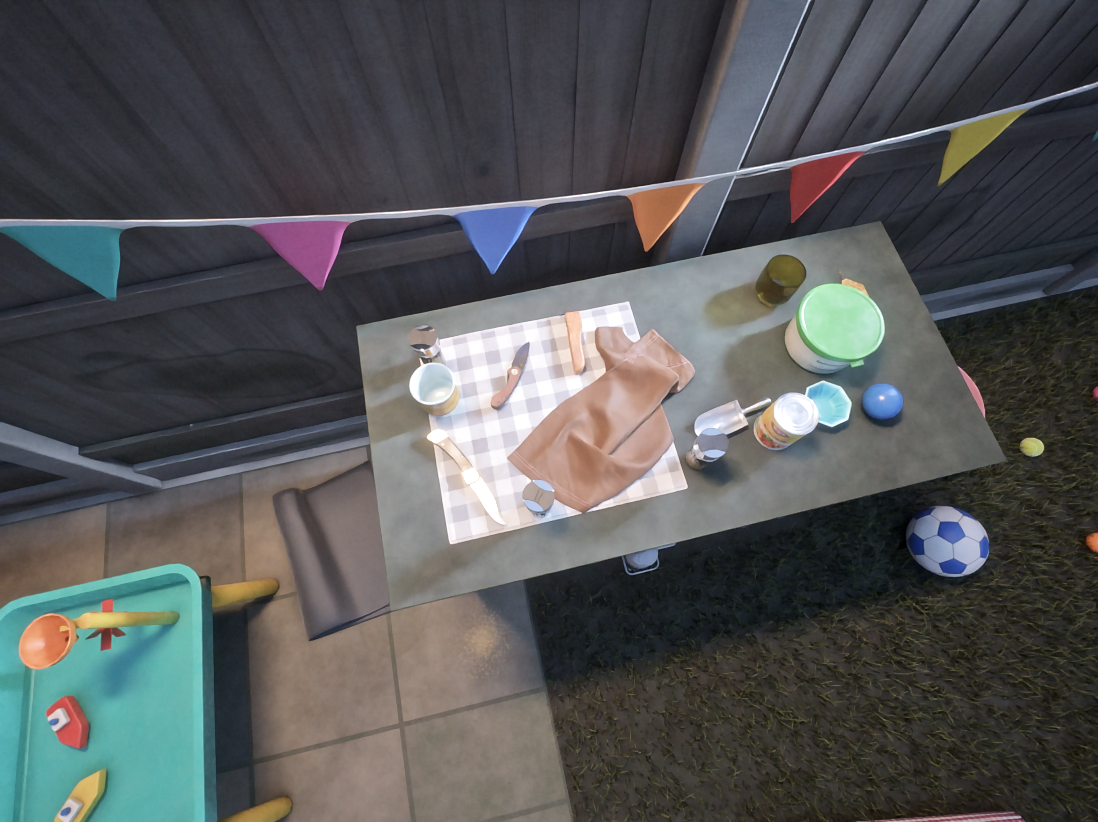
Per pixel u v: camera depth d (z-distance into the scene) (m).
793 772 1.610
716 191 1.075
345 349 1.410
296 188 0.896
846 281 1.138
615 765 1.617
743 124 0.923
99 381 1.286
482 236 0.952
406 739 1.639
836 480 1.002
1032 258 1.845
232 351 1.300
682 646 1.729
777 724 1.653
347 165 0.877
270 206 0.920
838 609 1.767
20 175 0.762
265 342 1.296
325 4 0.653
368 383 1.069
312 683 1.692
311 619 1.702
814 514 1.873
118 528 1.855
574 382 1.069
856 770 1.611
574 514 0.980
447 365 1.081
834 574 1.772
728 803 1.583
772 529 1.855
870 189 1.282
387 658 1.717
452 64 0.760
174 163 0.803
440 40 0.724
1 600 1.775
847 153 0.969
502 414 1.046
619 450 1.015
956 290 2.006
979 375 2.052
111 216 0.862
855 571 1.755
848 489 0.996
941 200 1.400
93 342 1.146
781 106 0.973
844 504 1.860
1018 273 2.012
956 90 1.037
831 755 1.624
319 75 0.731
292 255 0.886
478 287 1.289
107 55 0.647
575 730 1.649
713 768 1.614
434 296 1.282
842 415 1.015
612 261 1.315
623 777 1.606
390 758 1.622
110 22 0.616
